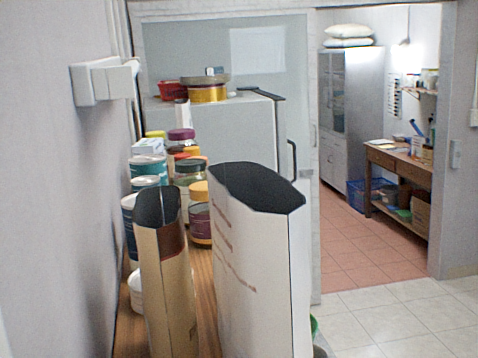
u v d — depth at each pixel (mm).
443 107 3361
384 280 3772
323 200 5733
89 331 411
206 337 525
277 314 303
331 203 5610
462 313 3264
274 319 305
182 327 422
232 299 346
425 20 4330
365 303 3467
